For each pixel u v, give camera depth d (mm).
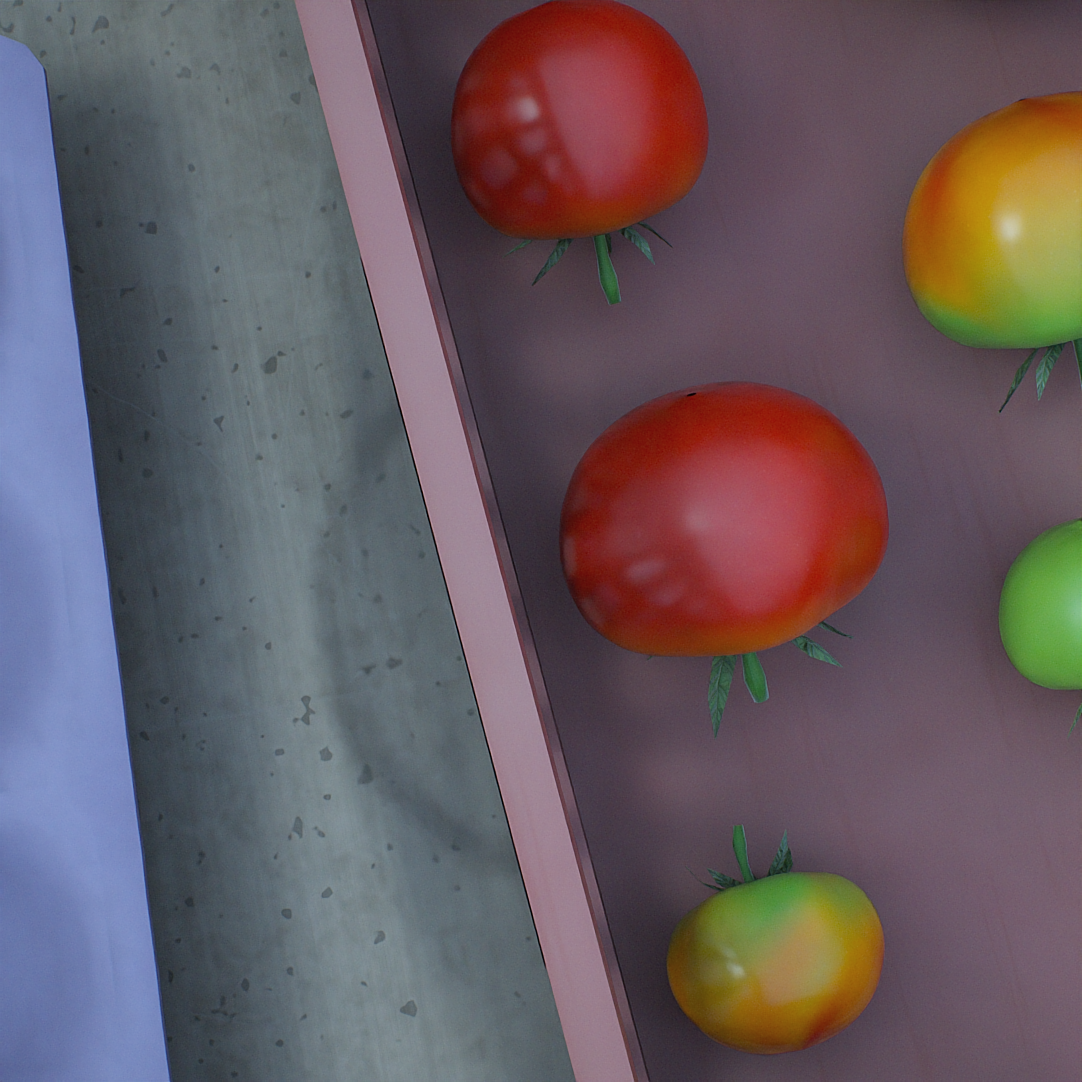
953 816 489
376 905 501
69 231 512
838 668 492
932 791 490
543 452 496
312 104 513
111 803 474
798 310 497
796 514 435
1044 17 500
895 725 491
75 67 515
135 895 473
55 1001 493
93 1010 480
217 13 515
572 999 380
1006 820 489
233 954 501
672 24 502
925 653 492
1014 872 488
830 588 443
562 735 492
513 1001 499
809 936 449
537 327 498
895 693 491
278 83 513
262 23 514
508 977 499
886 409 495
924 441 495
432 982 500
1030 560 465
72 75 515
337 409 508
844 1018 457
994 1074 486
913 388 495
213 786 504
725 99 500
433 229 499
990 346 465
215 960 501
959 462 494
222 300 510
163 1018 474
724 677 462
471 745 503
